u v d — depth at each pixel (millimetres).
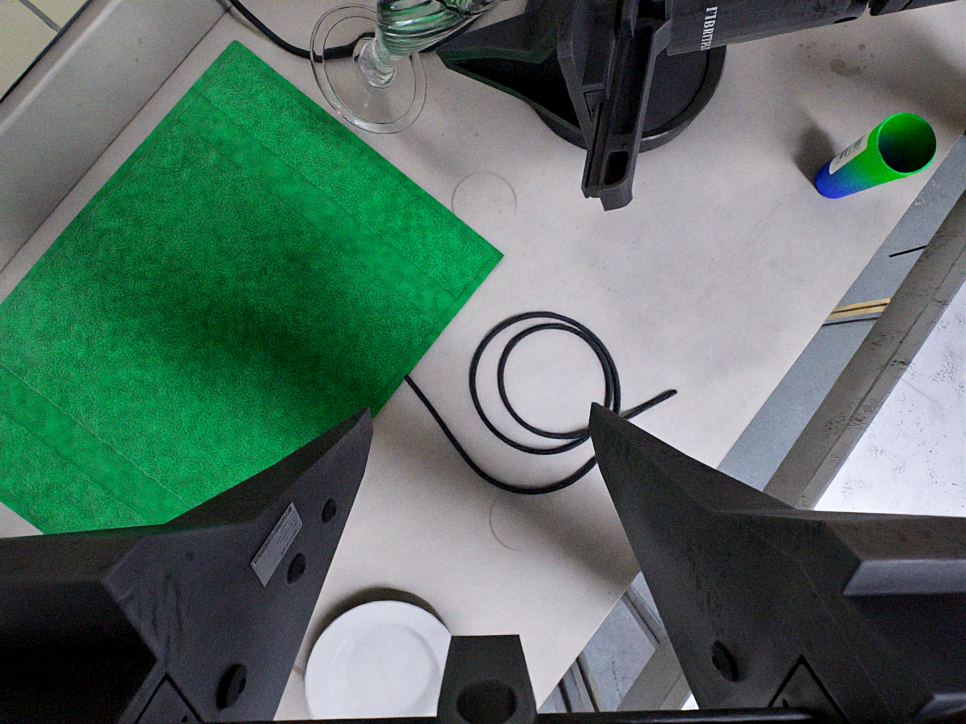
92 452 313
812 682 52
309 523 88
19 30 246
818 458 328
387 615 308
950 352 311
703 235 342
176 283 319
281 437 319
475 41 156
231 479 316
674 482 80
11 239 308
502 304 333
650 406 330
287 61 331
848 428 319
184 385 317
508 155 337
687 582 79
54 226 320
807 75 349
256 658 72
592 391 334
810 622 52
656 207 341
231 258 321
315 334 322
